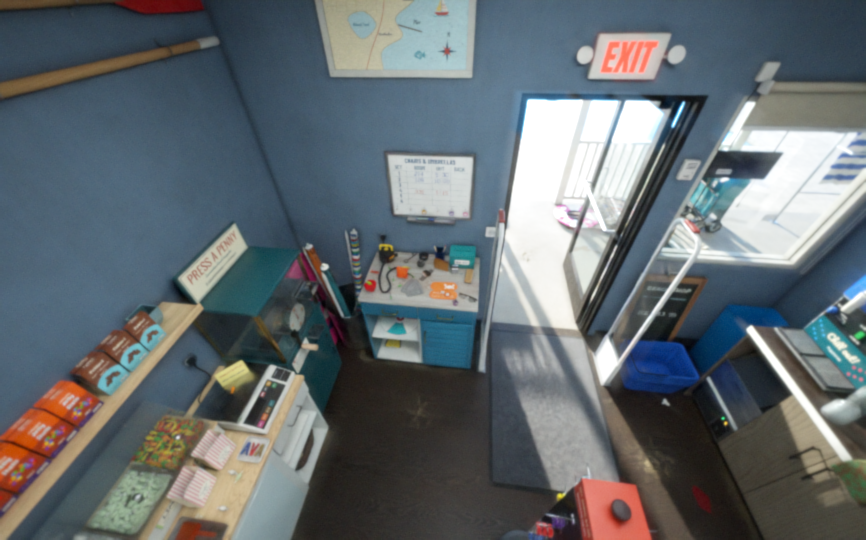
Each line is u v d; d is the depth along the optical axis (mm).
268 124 2072
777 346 1905
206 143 1746
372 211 2424
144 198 1437
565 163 4378
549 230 4326
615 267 2490
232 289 1708
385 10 1582
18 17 1009
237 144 1974
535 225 4419
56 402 1035
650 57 1547
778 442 1820
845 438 1526
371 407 2587
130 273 1400
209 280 1691
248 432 1653
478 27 1593
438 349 2573
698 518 2018
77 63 1164
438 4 1539
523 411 2529
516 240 4178
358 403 2614
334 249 2741
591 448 2322
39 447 1000
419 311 2283
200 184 1727
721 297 2537
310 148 2146
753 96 1644
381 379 2766
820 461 1605
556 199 4751
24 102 1036
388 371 2821
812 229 2152
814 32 1446
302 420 2121
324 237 2664
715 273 2392
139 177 1409
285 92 1924
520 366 2821
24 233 1058
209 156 1772
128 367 1252
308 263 2658
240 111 1979
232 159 1942
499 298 3432
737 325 2395
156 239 1505
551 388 2665
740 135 3872
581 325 3084
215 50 1761
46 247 1115
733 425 2133
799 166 5905
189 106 1627
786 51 1502
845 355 1713
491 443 2364
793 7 1402
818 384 1727
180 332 1421
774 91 1572
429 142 2013
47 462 1023
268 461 1612
